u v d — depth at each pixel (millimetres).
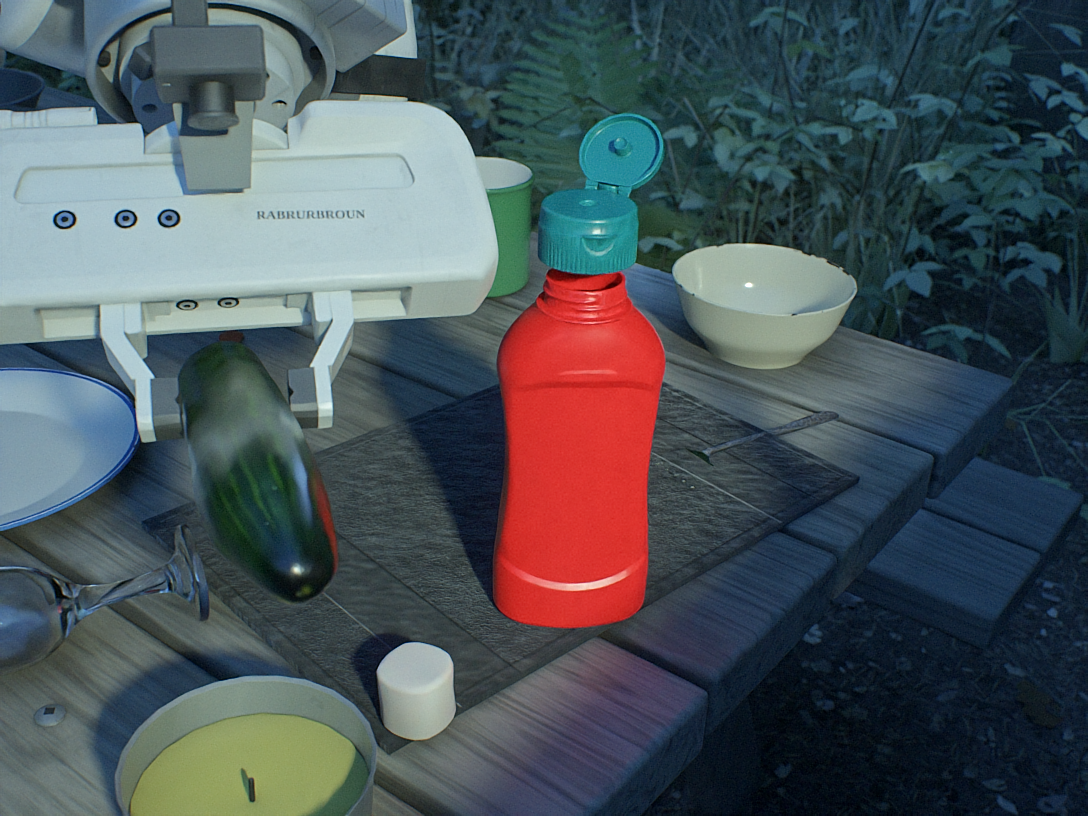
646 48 3099
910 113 2653
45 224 436
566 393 548
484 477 731
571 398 549
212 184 442
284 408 405
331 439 774
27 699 559
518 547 591
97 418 770
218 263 441
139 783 459
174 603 625
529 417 557
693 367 886
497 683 573
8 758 526
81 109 472
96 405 780
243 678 487
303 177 465
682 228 2511
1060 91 2911
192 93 408
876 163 2786
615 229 517
